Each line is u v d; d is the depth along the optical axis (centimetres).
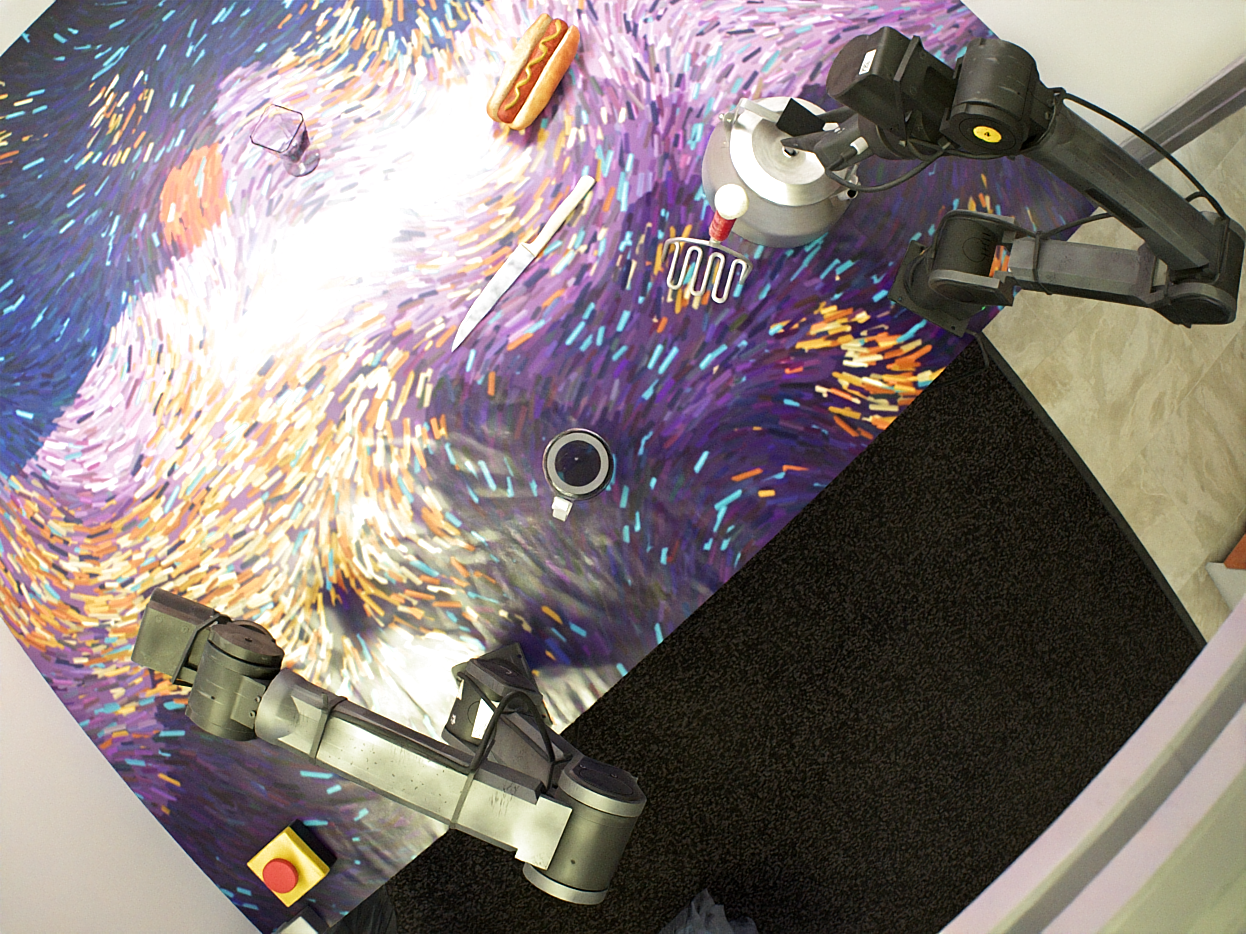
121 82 104.7
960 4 105.0
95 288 103.9
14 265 104.0
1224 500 184.7
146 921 84.8
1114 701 183.4
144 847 95.2
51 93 104.7
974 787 183.0
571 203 103.4
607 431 103.4
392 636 102.7
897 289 103.3
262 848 102.0
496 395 103.5
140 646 66.3
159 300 103.8
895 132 68.0
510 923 182.2
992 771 183.1
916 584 184.2
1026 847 182.5
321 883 101.8
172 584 102.9
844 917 182.2
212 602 102.8
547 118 104.4
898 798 182.9
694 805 183.0
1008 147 60.2
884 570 184.3
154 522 103.1
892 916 182.1
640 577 102.9
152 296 103.9
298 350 103.6
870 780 183.1
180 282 103.9
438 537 103.0
